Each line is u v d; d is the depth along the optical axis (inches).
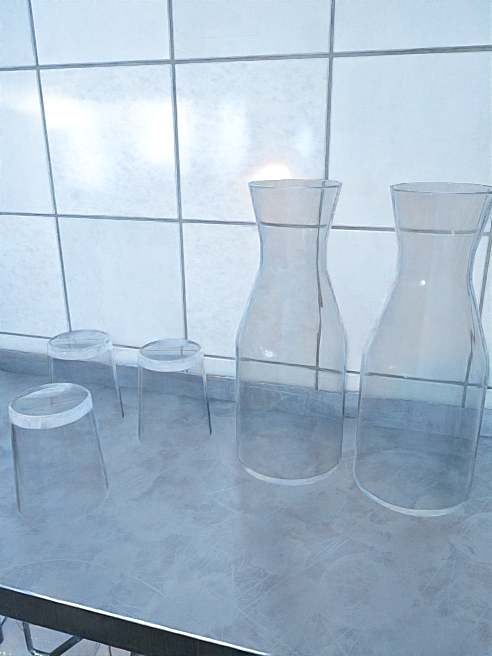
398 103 18.91
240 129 20.72
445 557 15.68
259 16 19.25
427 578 14.96
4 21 21.99
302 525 16.98
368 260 20.98
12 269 25.88
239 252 22.37
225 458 20.42
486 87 18.01
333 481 19.05
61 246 24.70
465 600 14.26
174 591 14.62
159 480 19.19
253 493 18.47
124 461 20.29
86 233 24.11
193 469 19.79
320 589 14.64
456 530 16.71
